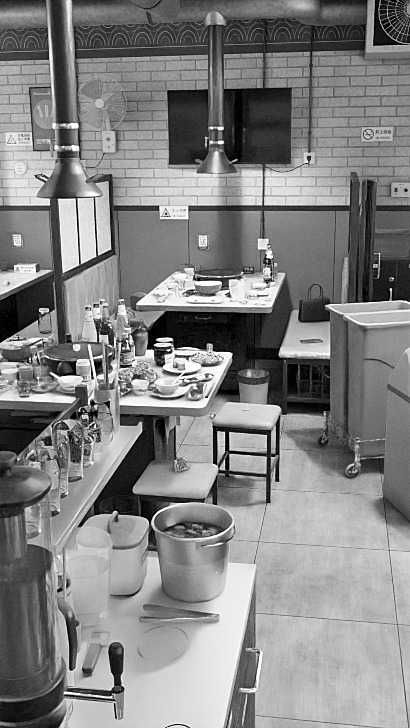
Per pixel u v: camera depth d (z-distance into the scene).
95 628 1.768
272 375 6.530
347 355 4.660
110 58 6.541
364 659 2.984
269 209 6.654
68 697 1.268
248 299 5.663
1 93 6.760
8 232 7.074
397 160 6.395
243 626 1.769
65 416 1.839
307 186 6.562
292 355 5.471
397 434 4.075
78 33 6.529
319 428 5.337
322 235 6.645
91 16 5.703
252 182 6.622
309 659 2.988
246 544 3.835
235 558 3.710
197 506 1.972
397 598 3.372
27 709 1.221
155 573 1.988
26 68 6.671
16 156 6.882
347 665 2.951
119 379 3.804
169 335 7.088
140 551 1.886
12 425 3.822
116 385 1.908
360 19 5.871
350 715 2.697
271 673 2.913
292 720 2.678
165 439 3.993
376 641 3.088
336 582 3.499
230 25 6.327
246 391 5.645
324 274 6.727
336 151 6.451
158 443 3.836
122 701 1.258
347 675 2.897
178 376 3.868
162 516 1.938
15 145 6.853
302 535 3.914
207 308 5.471
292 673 2.912
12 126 6.819
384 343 4.369
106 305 4.093
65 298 5.665
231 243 6.784
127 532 1.897
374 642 3.083
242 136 6.469
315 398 5.543
